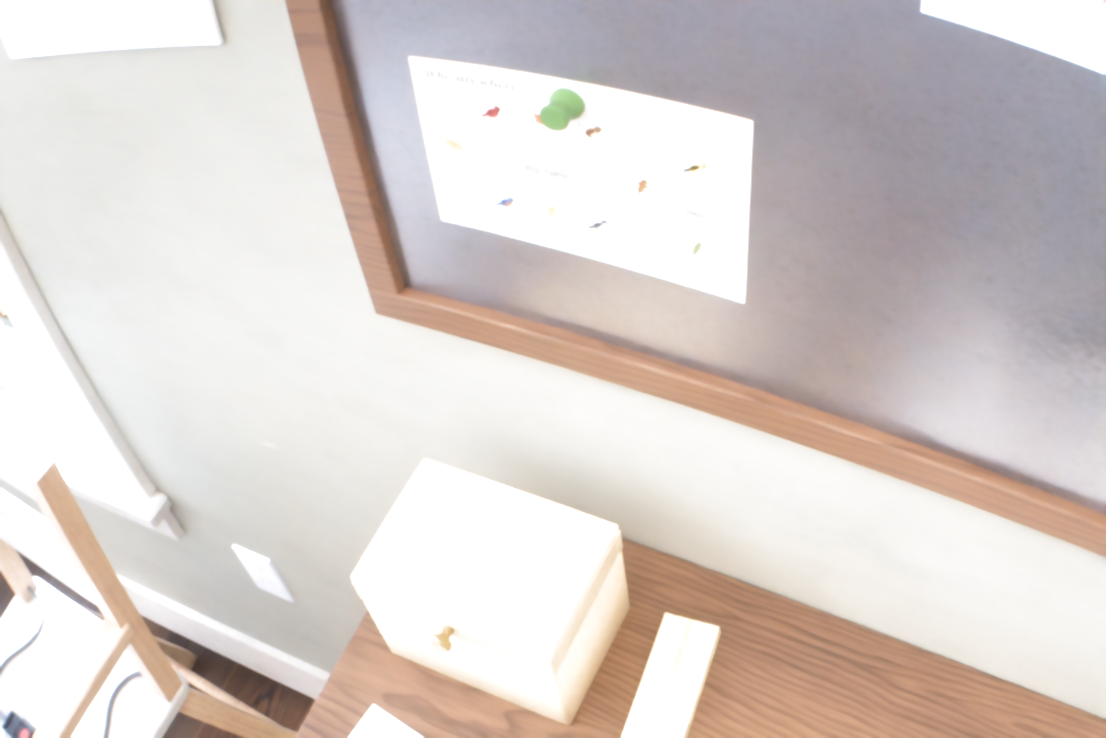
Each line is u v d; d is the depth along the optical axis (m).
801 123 0.522
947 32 0.439
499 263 0.712
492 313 0.759
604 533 0.850
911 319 0.617
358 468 1.091
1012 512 0.714
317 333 0.896
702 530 0.937
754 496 0.862
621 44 0.514
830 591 0.938
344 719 0.923
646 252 0.651
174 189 0.773
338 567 1.353
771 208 0.584
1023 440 0.665
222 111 0.669
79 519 0.997
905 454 0.710
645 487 0.913
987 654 0.922
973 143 0.491
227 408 1.090
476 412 0.913
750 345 0.693
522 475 0.975
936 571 0.849
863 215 0.562
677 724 0.908
